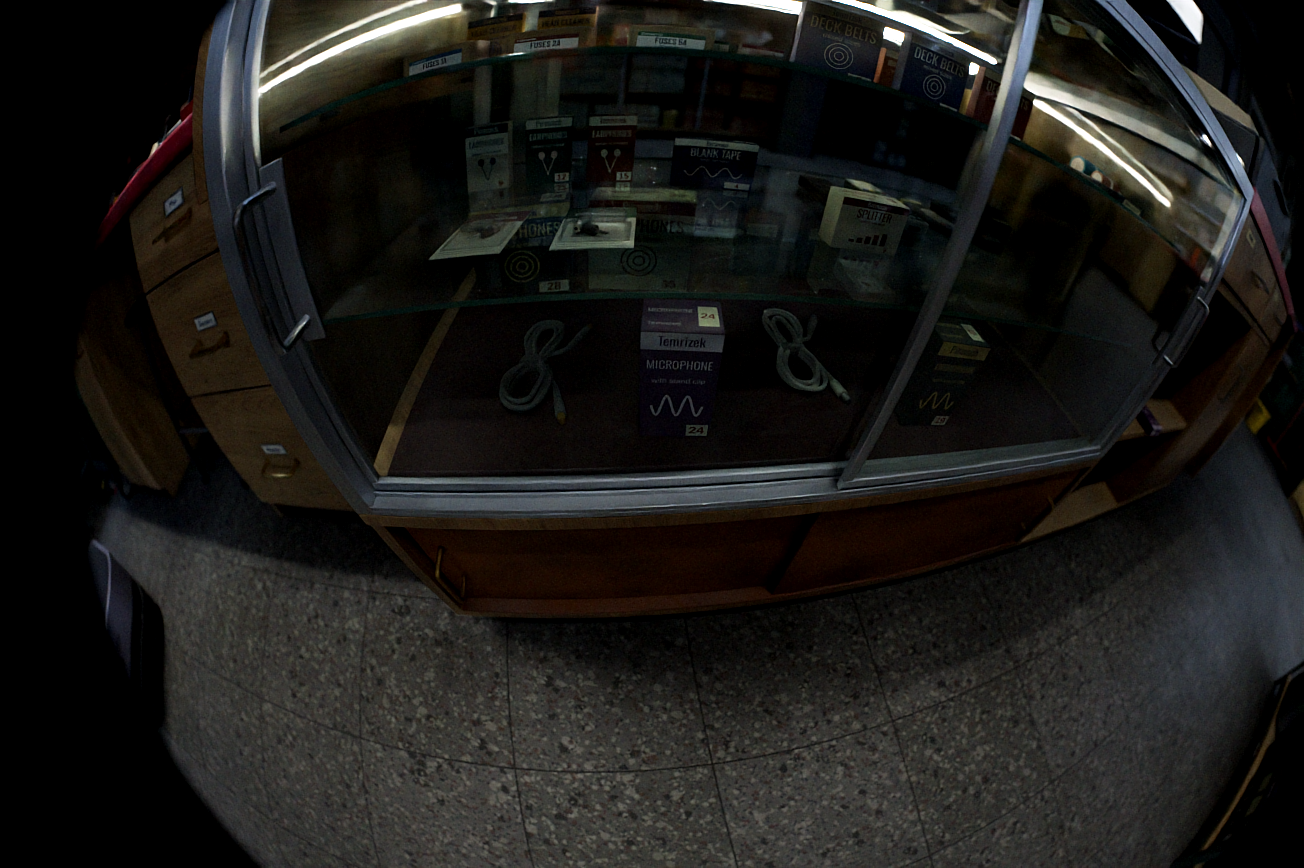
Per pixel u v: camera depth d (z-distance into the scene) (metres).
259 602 0.432
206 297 0.228
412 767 0.371
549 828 0.373
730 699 0.590
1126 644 0.663
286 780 0.201
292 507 0.614
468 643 0.566
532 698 0.530
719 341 0.375
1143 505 1.022
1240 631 0.611
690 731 0.542
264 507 0.580
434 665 0.518
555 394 0.460
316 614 0.487
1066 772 0.454
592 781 0.452
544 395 0.452
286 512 0.600
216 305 0.246
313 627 0.466
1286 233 0.233
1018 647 0.681
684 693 0.588
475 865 0.276
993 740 0.537
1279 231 0.232
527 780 0.426
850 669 0.646
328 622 0.488
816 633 0.691
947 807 0.445
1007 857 0.336
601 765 0.475
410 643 0.530
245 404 0.365
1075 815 0.367
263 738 0.233
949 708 0.592
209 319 0.249
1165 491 1.093
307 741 0.298
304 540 0.578
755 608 0.714
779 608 0.719
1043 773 0.465
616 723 0.532
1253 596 0.712
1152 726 0.476
